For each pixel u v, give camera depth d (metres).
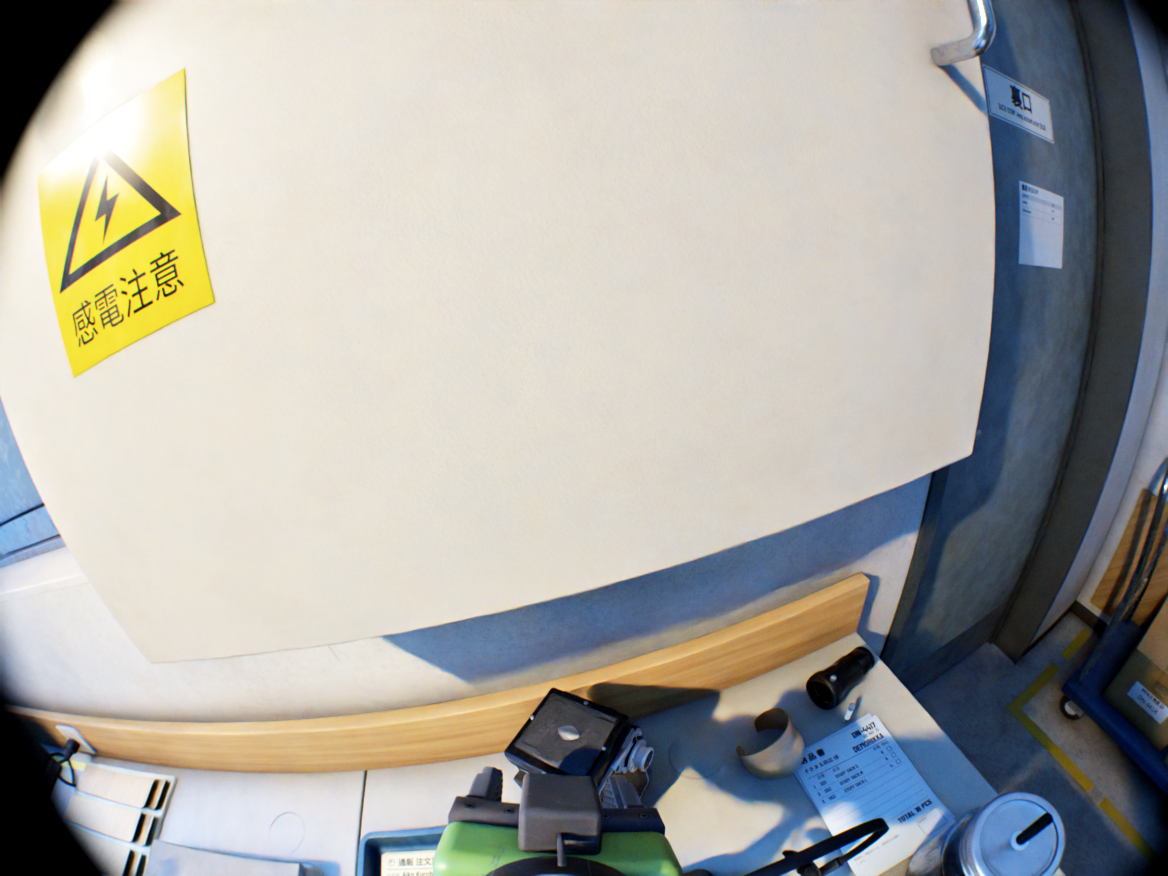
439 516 0.154
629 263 0.138
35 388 0.077
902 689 0.384
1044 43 0.379
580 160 0.121
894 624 0.550
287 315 0.113
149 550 0.121
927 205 0.157
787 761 0.324
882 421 0.195
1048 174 0.490
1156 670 0.515
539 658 0.387
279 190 0.097
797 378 0.172
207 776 0.305
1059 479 0.854
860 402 0.187
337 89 0.090
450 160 0.111
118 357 0.093
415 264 0.120
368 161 0.103
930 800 0.262
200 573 0.132
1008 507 0.805
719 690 0.437
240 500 0.129
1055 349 0.657
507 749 0.273
